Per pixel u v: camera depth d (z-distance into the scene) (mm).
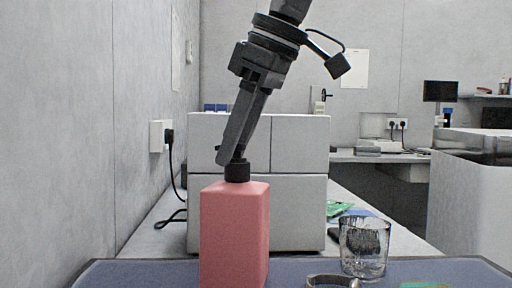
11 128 346
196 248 674
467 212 1618
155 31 1044
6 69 336
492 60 2922
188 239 672
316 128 678
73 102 489
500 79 2942
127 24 749
